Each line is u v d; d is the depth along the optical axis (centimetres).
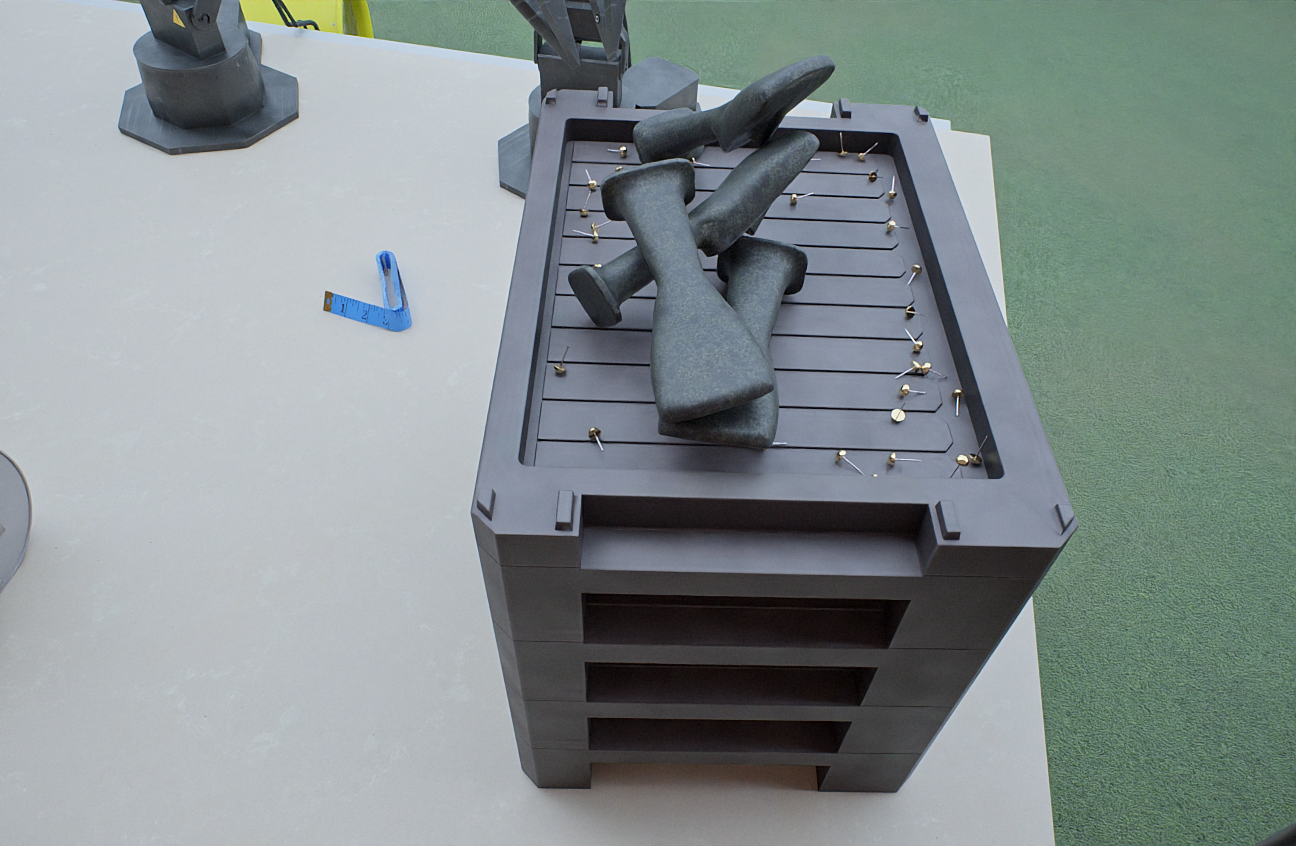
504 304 92.5
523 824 59.3
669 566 40.7
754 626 46.7
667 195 45.8
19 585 68.8
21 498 69.2
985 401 44.9
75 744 61.2
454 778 61.0
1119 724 149.7
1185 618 163.7
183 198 101.4
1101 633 160.8
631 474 40.7
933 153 59.8
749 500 40.2
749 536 42.0
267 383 83.7
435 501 75.9
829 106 122.7
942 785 62.3
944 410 46.7
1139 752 146.7
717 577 40.9
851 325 50.4
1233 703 153.3
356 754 61.7
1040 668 155.7
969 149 116.8
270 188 103.5
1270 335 216.9
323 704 63.9
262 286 92.5
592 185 57.2
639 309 50.4
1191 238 241.5
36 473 75.7
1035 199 249.8
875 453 44.4
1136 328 216.1
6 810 58.4
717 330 40.5
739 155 61.2
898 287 52.9
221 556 71.4
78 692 63.6
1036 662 68.9
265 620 67.9
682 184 46.8
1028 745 64.5
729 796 61.1
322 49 125.3
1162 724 150.1
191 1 102.4
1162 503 181.1
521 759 59.8
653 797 60.8
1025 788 62.5
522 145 110.3
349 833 58.4
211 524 73.3
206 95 106.6
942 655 46.7
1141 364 207.8
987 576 41.1
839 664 47.4
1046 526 40.0
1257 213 250.9
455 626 68.4
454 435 80.7
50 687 63.7
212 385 83.2
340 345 87.4
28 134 108.0
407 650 66.9
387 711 63.8
